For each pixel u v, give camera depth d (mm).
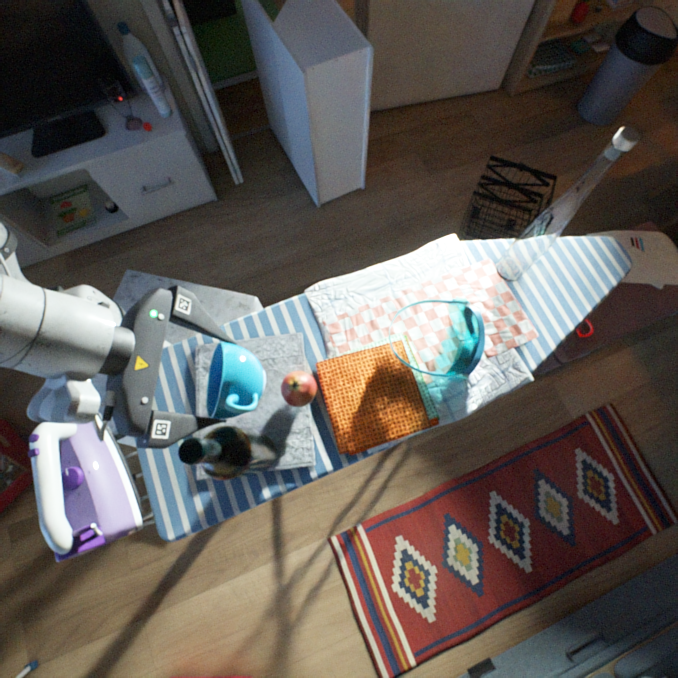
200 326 412
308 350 709
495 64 1974
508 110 2098
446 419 674
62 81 1252
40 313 251
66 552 502
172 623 1329
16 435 1502
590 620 1228
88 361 281
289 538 1422
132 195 1617
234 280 1745
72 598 1345
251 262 1775
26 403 1558
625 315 1288
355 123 1513
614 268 773
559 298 750
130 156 1448
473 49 1859
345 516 1449
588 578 1393
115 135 1418
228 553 1403
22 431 1523
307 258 1786
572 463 1515
